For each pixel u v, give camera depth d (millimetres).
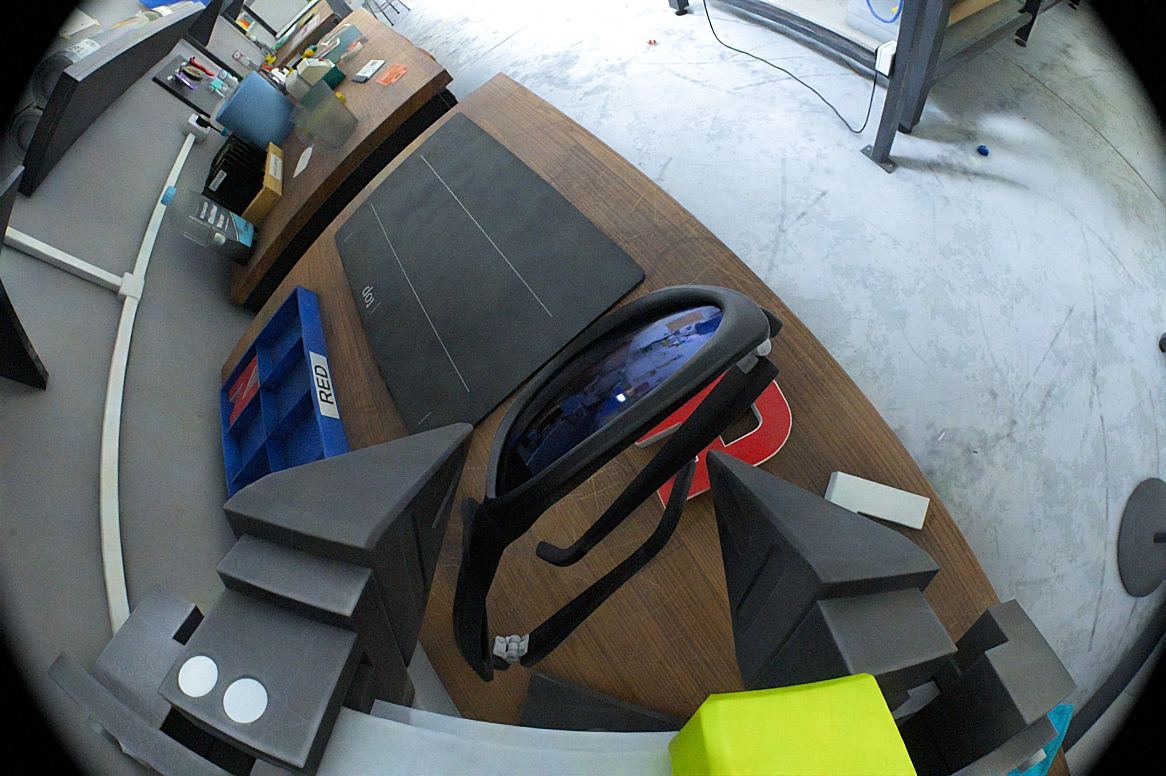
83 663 156
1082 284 738
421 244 420
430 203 434
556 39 1904
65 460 248
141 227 510
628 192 346
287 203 674
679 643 246
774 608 61
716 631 240
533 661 126
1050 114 823
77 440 275
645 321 97
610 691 251
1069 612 571
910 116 996
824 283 1110
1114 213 670
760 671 60
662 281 314
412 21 2938
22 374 205
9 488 156
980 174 954
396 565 56
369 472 66
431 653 306
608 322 105
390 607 53
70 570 198
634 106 1542
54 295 287
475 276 377
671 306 96
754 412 263
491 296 363
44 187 272
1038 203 842
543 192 374
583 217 349
